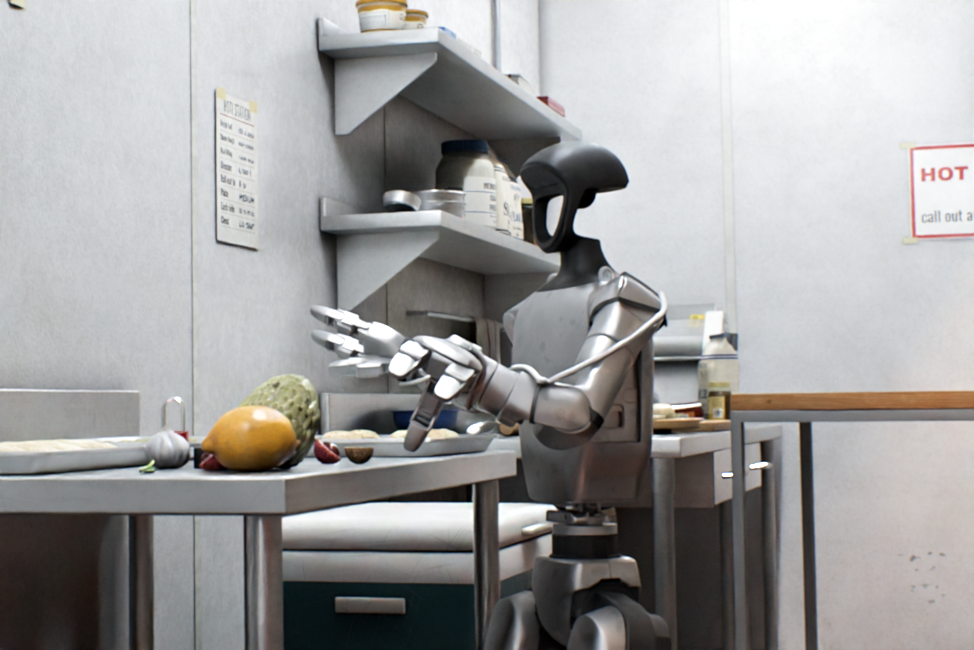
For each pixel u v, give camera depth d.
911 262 5.969
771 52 6.139
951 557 5.883
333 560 3.170
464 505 3.669
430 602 3.116
